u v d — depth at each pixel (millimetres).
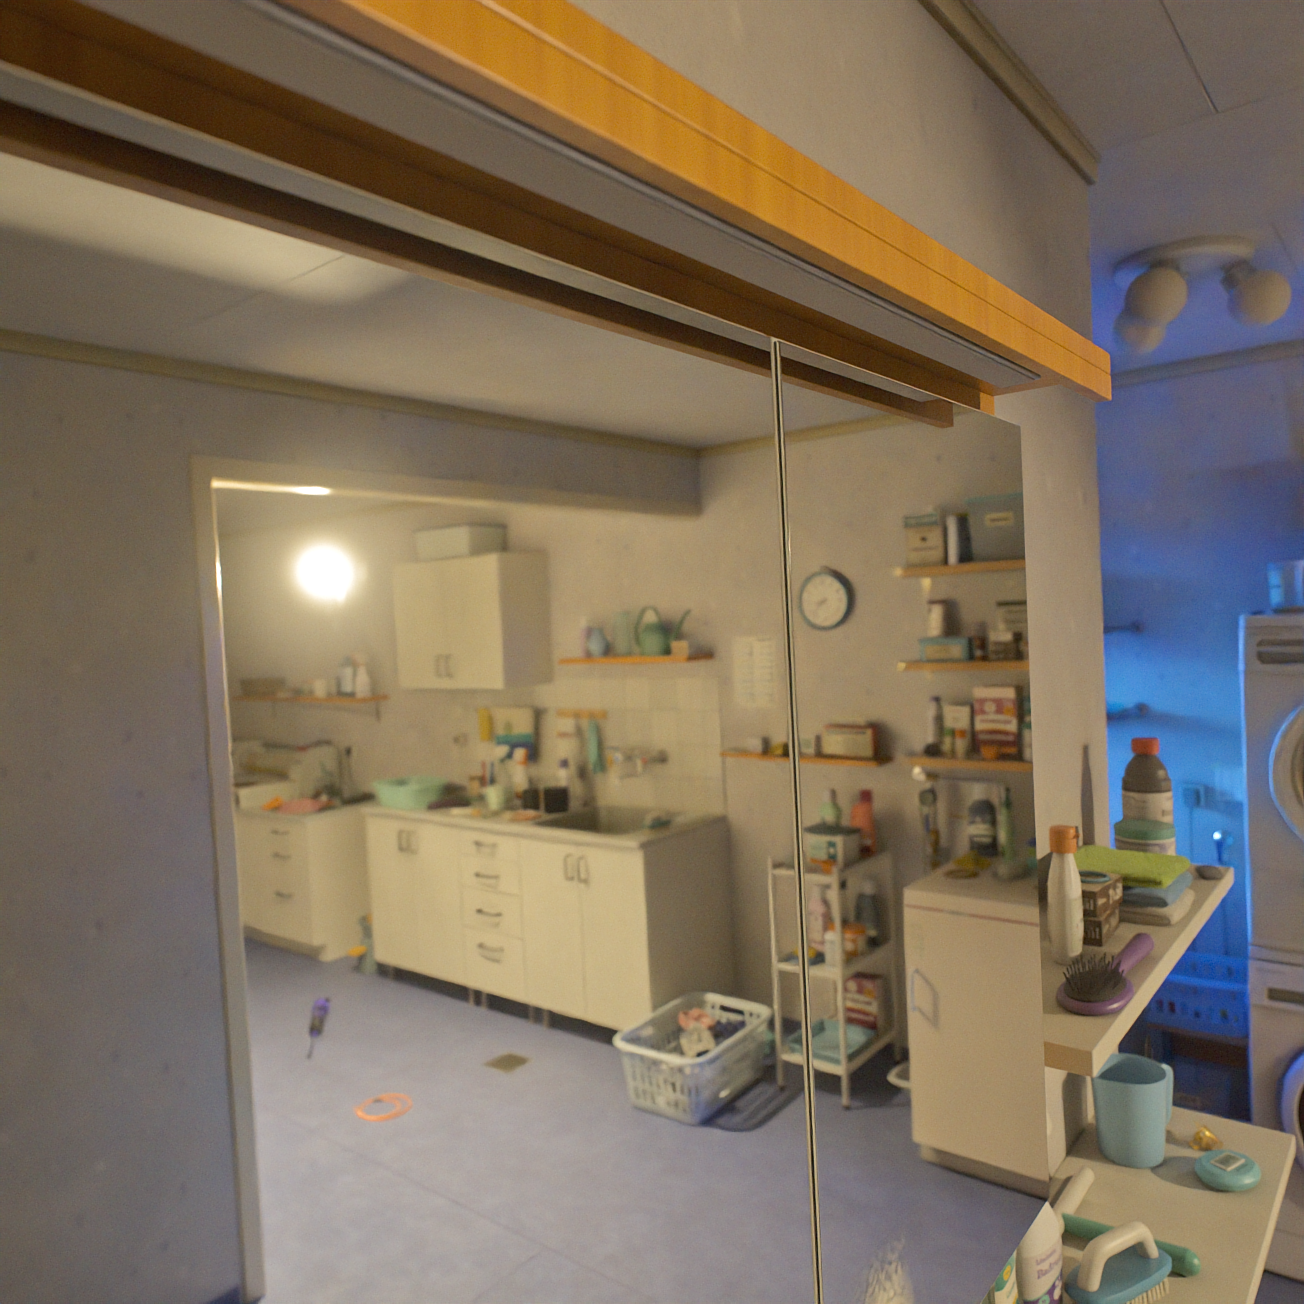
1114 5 1229
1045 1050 954
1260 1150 1453
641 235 420
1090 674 1609
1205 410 3115
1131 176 1734
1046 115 1440
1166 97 1464
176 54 302
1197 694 3176
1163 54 1346
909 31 1104
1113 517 3299
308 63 282
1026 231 1401
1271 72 1408
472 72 283
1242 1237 1261
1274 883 2514
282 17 264
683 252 442
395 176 376
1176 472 3175
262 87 322
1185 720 3201
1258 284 2086
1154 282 2036
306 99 331
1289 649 2462
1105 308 2525
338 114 341
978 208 1258
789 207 416
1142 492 3240
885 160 1051
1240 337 2885
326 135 353
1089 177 1623
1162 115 1518
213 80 317
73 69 288
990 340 603
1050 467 1467
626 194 379
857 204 464
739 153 387
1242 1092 3163
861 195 467
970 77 1244
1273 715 2495
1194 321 2689
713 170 373
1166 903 1262
